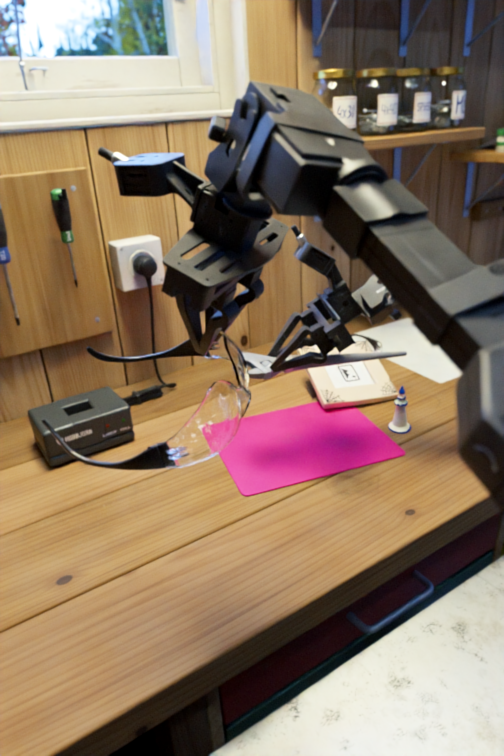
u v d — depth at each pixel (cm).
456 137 116.5
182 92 103.1
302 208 33.3
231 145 40.2
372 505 74.0
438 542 71.3
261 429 92.9
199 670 54.0
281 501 76.0
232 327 122.1
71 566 67.0
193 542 70.1
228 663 56.0
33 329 97.2
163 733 62.9
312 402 100.9
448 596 71.8
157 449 41.3
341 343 71.4
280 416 96.5
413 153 134.3
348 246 32.0
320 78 103.1
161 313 111.5
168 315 112.5
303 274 128.1
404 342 123.6
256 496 77.2
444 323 26.9
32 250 92.9
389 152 130.1
